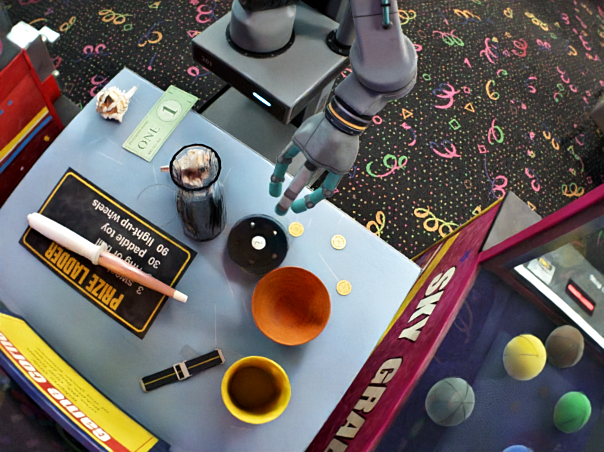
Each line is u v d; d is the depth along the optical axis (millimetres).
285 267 702
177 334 700
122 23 1858
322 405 709
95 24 1835
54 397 437
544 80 2231
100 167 747
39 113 793
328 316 694
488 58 2176
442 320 846
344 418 993
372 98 550
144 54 1827
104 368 663
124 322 688
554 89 2230
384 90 532
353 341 745
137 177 754
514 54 2237
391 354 1008
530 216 921
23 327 596
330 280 765
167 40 1866
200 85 1827
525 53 2264
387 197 1832
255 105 1552
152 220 740
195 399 678
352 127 579
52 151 737
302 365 721
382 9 480
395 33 492
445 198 1880
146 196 748
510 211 914
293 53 975
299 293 737
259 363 648
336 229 790
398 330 1088
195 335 705
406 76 509
